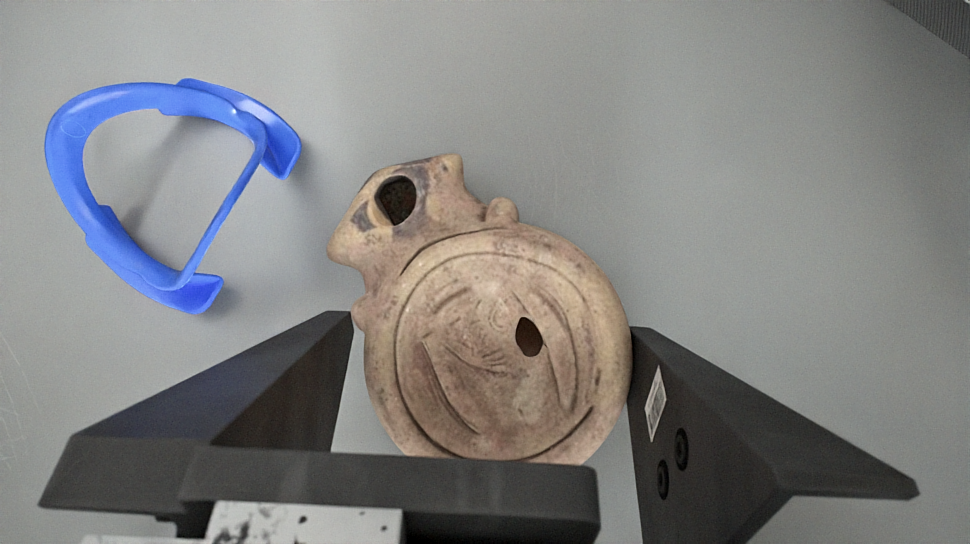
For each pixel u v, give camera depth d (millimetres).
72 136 194
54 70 221
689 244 198
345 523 81
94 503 86
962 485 187
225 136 214
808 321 193
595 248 200
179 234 213
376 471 85
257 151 190
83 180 199
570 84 205
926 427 188
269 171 199
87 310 213
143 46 219
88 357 212
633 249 199
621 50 204
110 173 216
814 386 192
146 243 213
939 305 191
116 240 205
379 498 83
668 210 199
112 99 196
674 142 201
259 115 210
